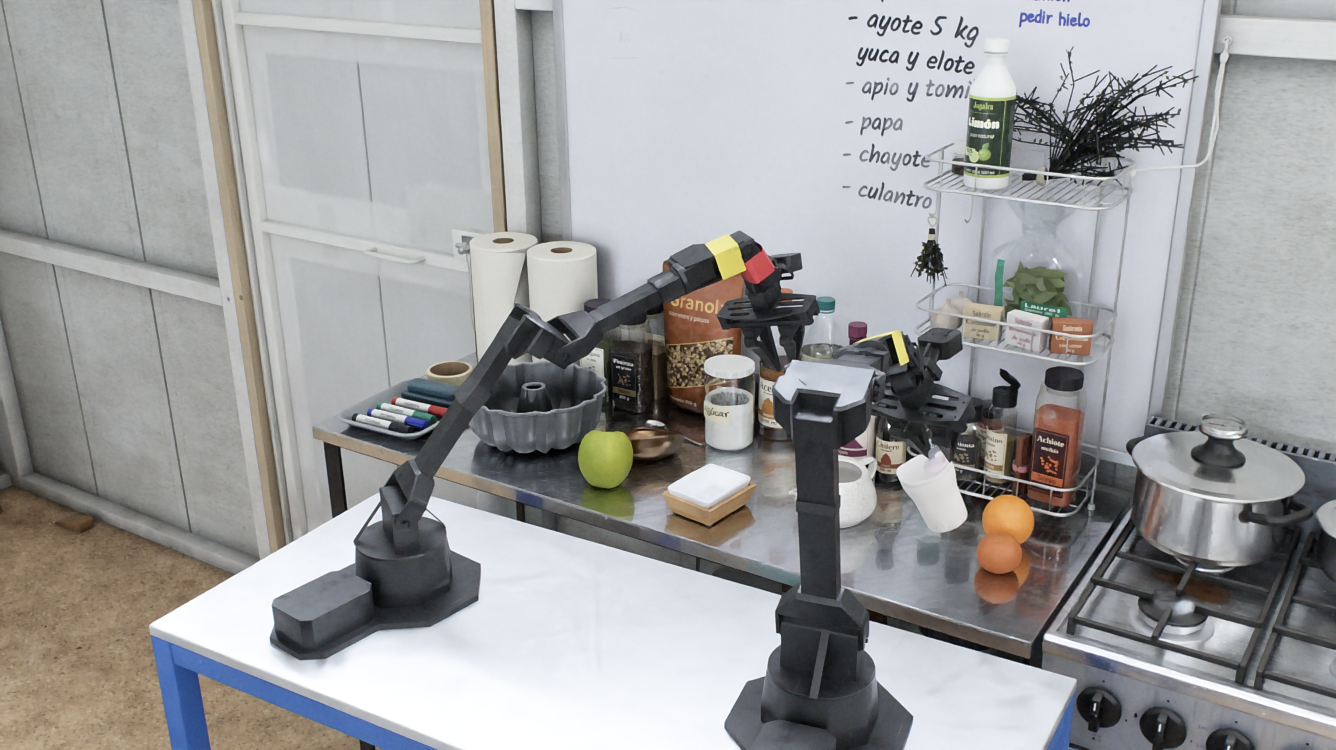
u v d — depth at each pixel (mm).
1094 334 1897
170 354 3572
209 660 1675
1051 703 1541
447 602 1747
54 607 3502
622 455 2128
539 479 2194
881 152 2160
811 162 2237
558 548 1901
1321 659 1651
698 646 1660
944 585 1862
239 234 3185
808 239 2289
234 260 3200
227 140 3102
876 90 2130
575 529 2928
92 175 3501
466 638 1682
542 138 2623
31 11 3416
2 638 3363
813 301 1838
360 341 3156
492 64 2562
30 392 4045
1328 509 1787
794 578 1905
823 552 1380
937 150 1986
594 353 2466
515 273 2522
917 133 2115
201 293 3323
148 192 3391
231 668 1656
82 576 3654
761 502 2108
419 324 3024
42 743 2958
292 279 3220
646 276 2510
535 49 2561
